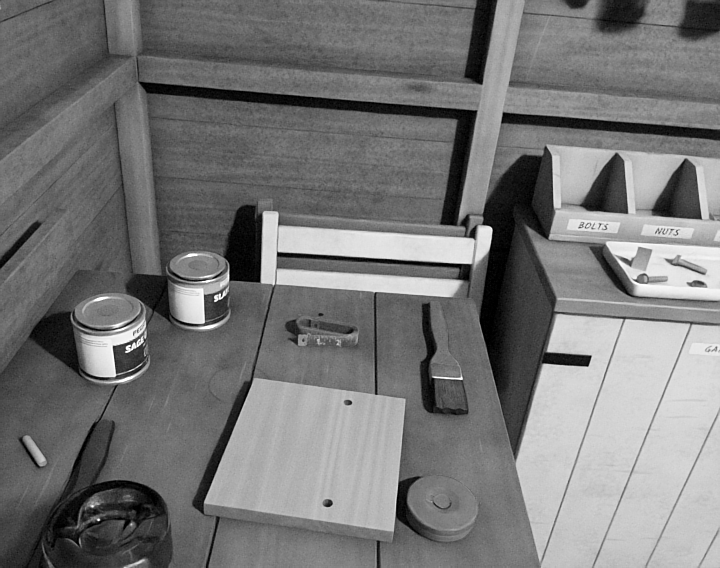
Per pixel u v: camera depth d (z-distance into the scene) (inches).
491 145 48.79
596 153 48.33
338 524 23.13
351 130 50.24
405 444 27.33
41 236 32.34
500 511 24.83
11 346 29.77
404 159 51.33
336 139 50.62
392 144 50.74
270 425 26.83
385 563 22.59
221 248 55.57
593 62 47.47
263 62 47.27
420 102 47.29
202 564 22.04
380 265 52.35
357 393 28.86
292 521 23.33
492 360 55.83
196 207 53.71
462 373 31.57
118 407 27.92
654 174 49.08
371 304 36.03
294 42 47.11
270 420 27.07
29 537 22.39
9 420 26.83
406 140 50.57
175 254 55.94
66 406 27.75
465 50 47.19
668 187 49.58
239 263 56.28
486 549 23.37
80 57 41.38
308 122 49.99
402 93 46.99
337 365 31.34
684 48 46.87
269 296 35.99
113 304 29.13
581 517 49.97
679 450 46.37
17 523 22.81
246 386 29.61
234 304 35.02
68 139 36.11
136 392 28.77
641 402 44.24
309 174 52.09
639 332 41.40
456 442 27.67
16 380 28.85
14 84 33.56
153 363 30.48
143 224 52.55
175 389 29.11
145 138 49.57
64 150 40.10
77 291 34.95
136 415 27.60
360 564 22.48
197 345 31.84
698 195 46.28
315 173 52.04
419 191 52.66
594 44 46.85
